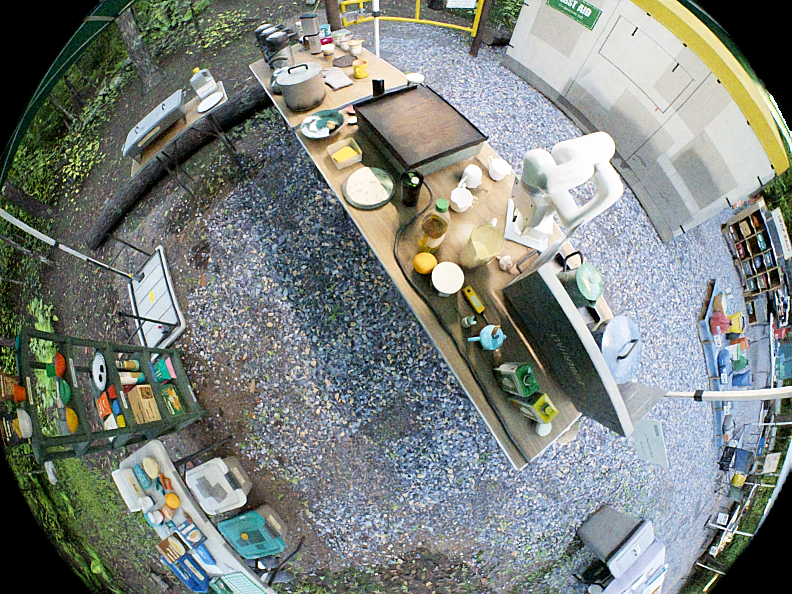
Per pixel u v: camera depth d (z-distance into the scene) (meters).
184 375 1.419
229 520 1.078
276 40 0.903
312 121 1.045
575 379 0.667
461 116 0.970
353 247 1.739
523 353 0.897
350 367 1.586
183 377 1.401
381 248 0.959
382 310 1.670
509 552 1.309
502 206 1.015
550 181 0.496
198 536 0.624
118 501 1.076
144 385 1.026
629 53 0.902
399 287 0.932
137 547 0.932
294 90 0.945
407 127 0.941
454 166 1.047
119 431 0.642
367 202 0.981
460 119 0.965
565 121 2.150
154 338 1.538
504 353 0.896
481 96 2.137
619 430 0.501
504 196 1.026
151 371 1.104
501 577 1.238
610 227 1.876
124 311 1.583
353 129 1.080
